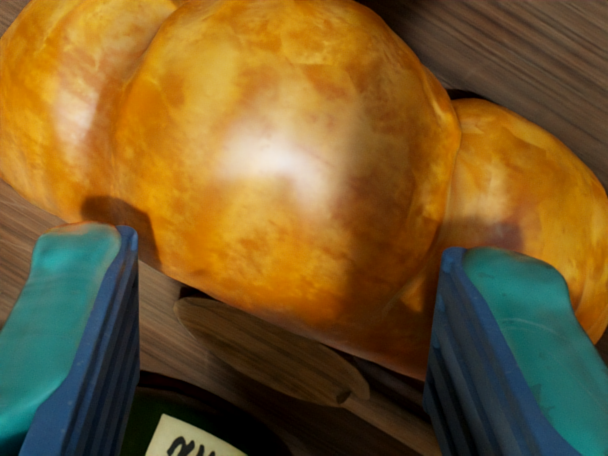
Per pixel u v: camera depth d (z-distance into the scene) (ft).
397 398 0.801
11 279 0.969
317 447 0.965
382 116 0.352
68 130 0.415
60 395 0.252
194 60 0.373
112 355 0.307
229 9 0.388
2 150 0.451
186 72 0.371
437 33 0.471
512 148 0.397
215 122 0.358
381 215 0.345
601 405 0.241
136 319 0.356
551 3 0.428
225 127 0.355
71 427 0.243
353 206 0.344
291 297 0.369
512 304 0.287
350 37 0.369
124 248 0.333
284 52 0.362
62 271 0.314
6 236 0.891
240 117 0.354
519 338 0.270
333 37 0.370
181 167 0.363
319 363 0.770
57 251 0.326
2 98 0.439
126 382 0.331
